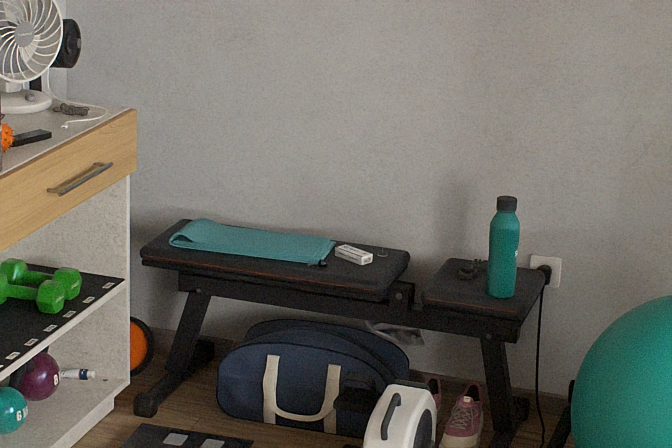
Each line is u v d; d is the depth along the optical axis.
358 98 4.110
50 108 3.799
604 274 4.041
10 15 3.781
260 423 4.066
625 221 3.983
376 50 4.057
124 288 3.976
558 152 3.985
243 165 4.270
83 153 3.585
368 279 3.853
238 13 4.146
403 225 4.175
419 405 3.545
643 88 3.870
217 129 4.263
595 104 3.919
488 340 3.907
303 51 4.120
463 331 3.921
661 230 3.960
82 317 3.750
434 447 3.589
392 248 4.204
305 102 4.160
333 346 4.001
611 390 3.230
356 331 4.108
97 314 4.023
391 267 3.944
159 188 4.371
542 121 3.974
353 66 4.089
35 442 3.693
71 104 3.844
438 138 4.074
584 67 3.901
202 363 4.374
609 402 3.227
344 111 4.133
